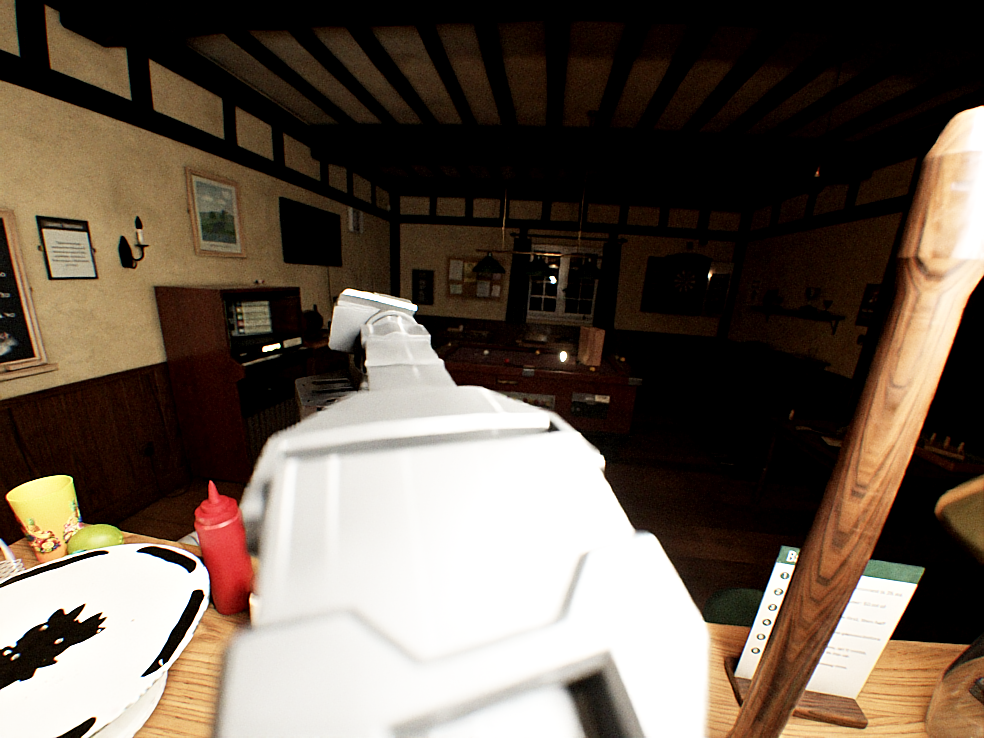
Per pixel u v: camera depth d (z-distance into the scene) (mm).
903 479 1917
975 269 181
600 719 72
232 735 50
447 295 5882
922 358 200
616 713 67
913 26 1324
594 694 74
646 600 80
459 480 96
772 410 4260
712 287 5300
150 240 2143
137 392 2158
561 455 110
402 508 87
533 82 2566
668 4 1391
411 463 97
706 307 5395
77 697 285
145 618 366
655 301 5452
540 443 112
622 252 5431
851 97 2355
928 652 497
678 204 5064
